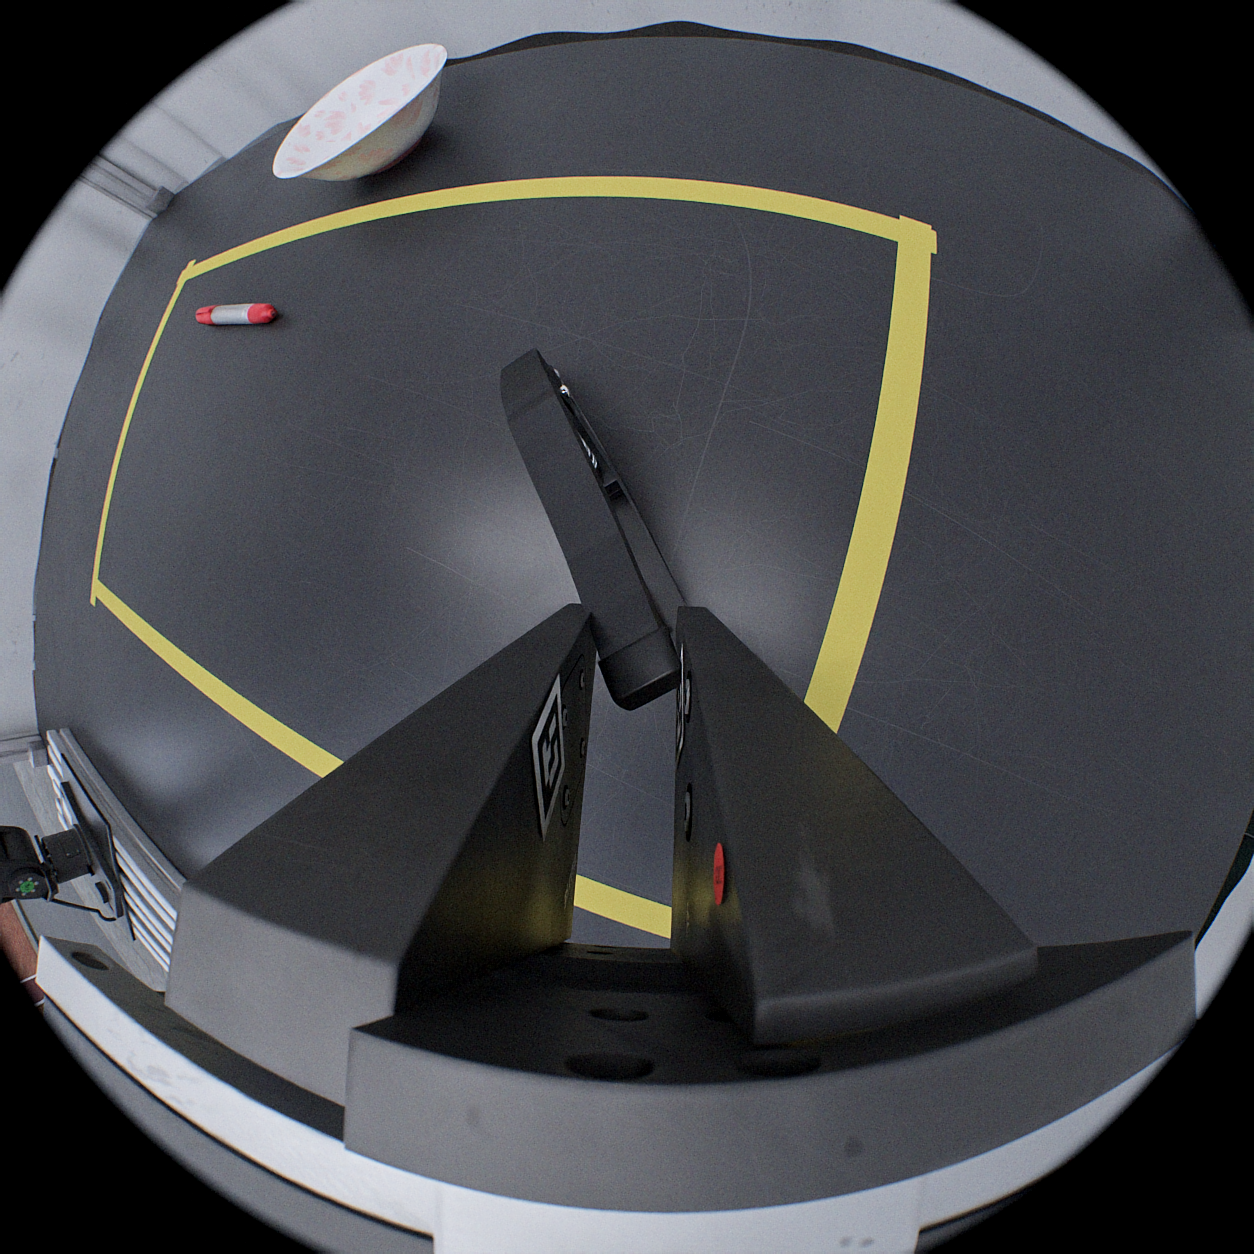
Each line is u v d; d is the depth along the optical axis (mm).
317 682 270
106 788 359
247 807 291
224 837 302
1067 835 180
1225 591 150
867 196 197
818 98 197
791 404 212
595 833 233
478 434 245
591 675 107
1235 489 143
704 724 52
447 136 256
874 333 201
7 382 290
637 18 211
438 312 251
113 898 297
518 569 240
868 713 206
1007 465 189
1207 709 154
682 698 83
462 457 247
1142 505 168
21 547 403
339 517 265
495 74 249
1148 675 168
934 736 199
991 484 191
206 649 298
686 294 221
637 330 226
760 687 62
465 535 246
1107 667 176
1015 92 150
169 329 334
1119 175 141
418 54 199
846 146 197
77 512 385
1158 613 166
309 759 273
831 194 201
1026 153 164
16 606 417
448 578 248
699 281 219
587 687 101
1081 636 180
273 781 282
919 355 197
